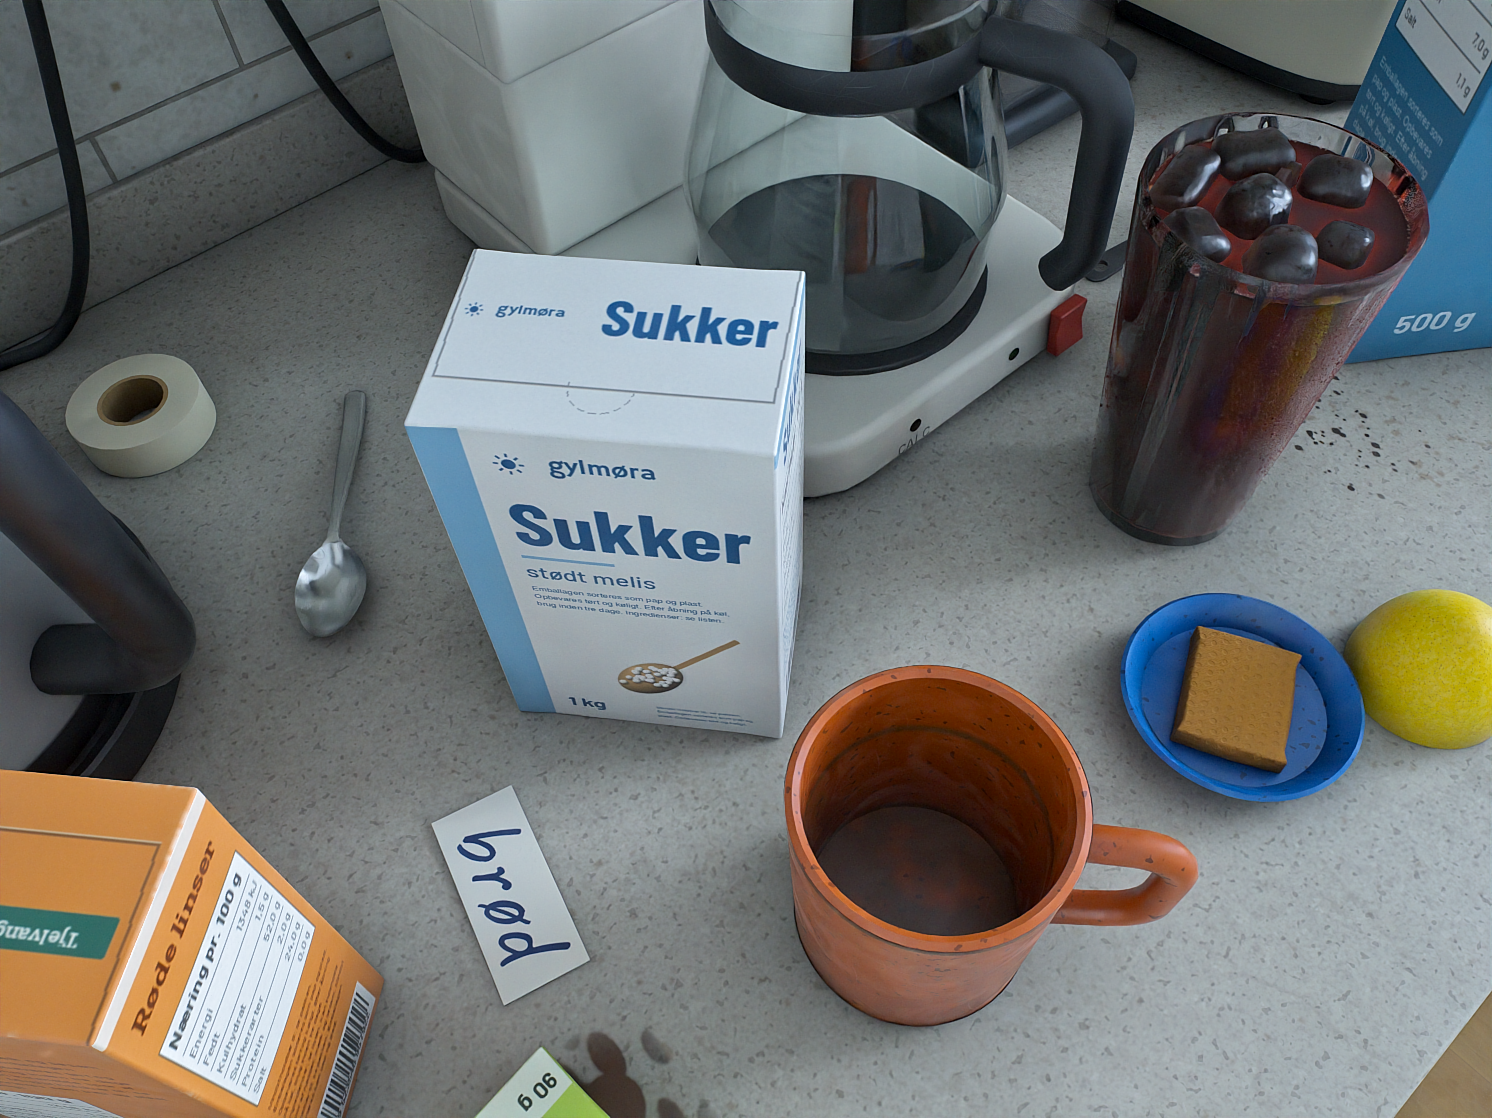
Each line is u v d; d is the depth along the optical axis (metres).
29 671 0.386
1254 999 0.375
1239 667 0.427
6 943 0.243
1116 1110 0.357
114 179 0.546
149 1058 0.252
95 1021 0.234
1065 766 0.323
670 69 0.504
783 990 0.380
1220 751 0.411
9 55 0.486
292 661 0.455
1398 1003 0.373
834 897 0.302
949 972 0.312
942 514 0.488
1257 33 0.627
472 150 0.515
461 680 0.449
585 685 0.416
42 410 0.535
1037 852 0.358
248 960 0.291
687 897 0.398
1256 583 0.464
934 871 0.394
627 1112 0.360
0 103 0.495
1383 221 0.374
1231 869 0.399
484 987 0.383
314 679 0.450
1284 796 0.397
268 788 0.425
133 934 0.244
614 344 0.324
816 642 0.454
